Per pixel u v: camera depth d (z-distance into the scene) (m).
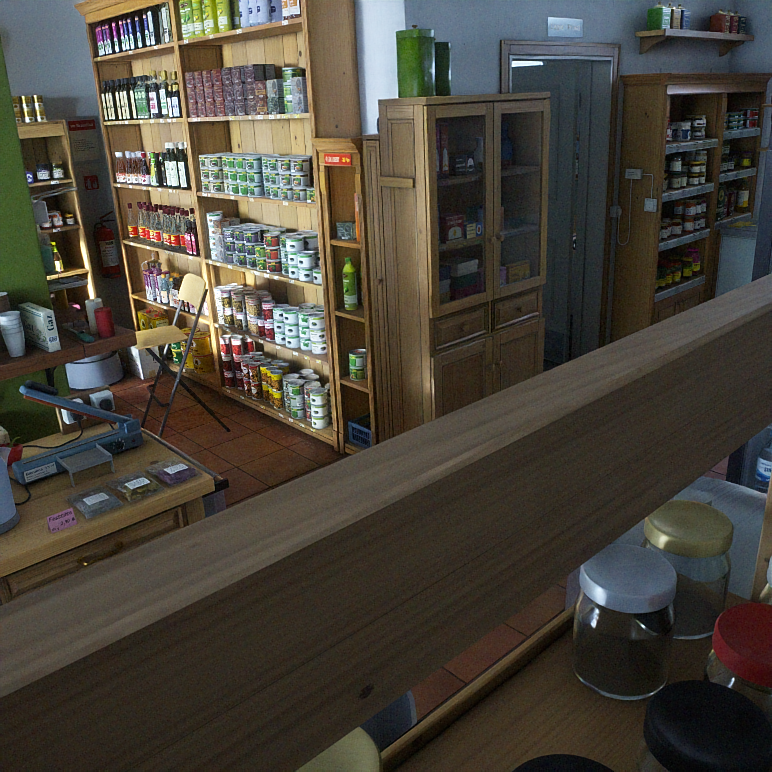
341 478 0.249
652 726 0.398
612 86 4.595
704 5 5.129
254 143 4.531
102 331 2.692
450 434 0.277
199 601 0.196
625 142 4.793
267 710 0.222
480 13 3.708
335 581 0.229
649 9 4.572
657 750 0.392
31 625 0.183
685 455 0.384
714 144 5.067
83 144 5.707
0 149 2.505
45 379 2.800
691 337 0.369
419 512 0.248
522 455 0.281
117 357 5.494
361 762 0.351
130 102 5.071
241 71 3.973
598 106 4.680
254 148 4.546
